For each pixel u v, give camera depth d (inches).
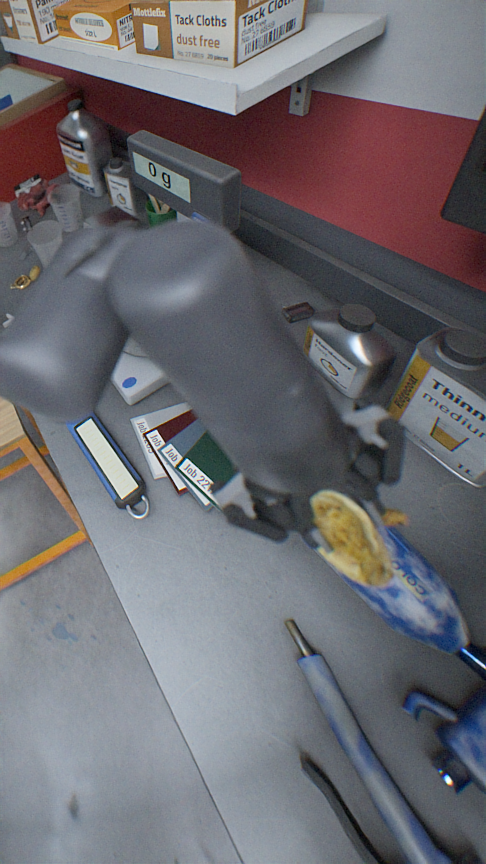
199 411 9.02
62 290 9.67
